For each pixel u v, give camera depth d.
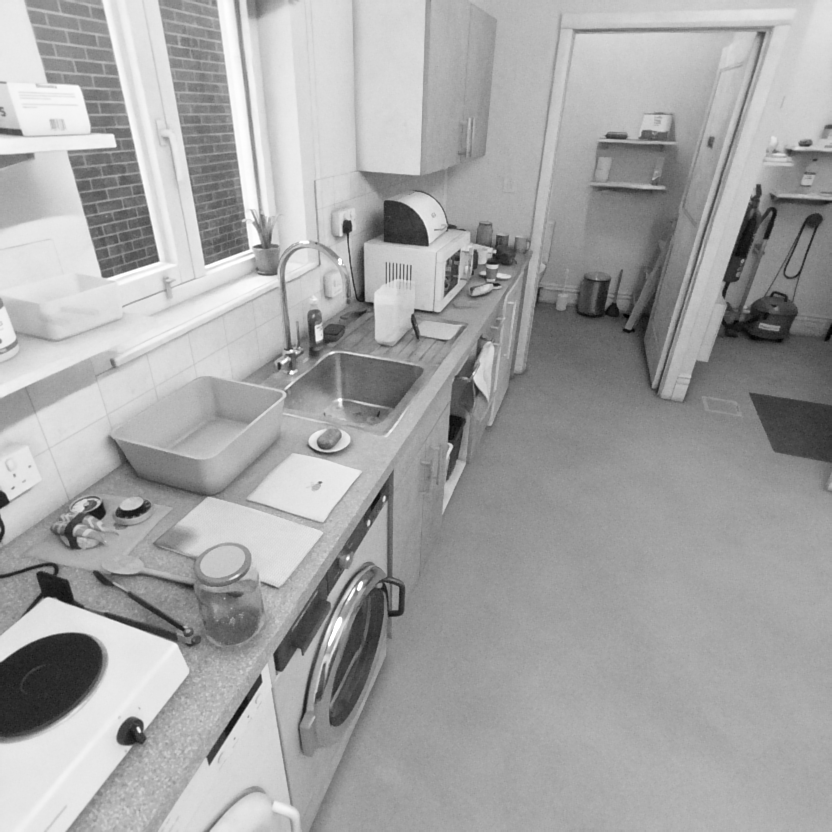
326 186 1.992
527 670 1.859
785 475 2.913
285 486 1.247
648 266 4.756
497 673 1.846
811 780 1.591
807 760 1.639
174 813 0.784
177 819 0.794
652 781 1.570
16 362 0.837
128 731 0.713
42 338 0.920
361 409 1.958
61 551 1.058
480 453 3.003
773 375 4.018
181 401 1.398
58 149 0.787
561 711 1.739
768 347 4.495
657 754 1.635
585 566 2.288
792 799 1.545
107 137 0.857
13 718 0.696
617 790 1.546
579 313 5.074
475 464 2.910
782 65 2.681
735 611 2.110
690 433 3.260
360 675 1.515
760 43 2.746
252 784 1.027
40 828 0.625
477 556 2.318
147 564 1.036
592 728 1.695
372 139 2.132
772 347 4.498
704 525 2.540
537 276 3.575
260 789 1.075
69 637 0.799
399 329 2.032
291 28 1.633
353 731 1.663
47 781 0.644
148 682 0.759
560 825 1.467
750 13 2.620
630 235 4.832
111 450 1.274
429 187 3.116
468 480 2.784
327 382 1.934
